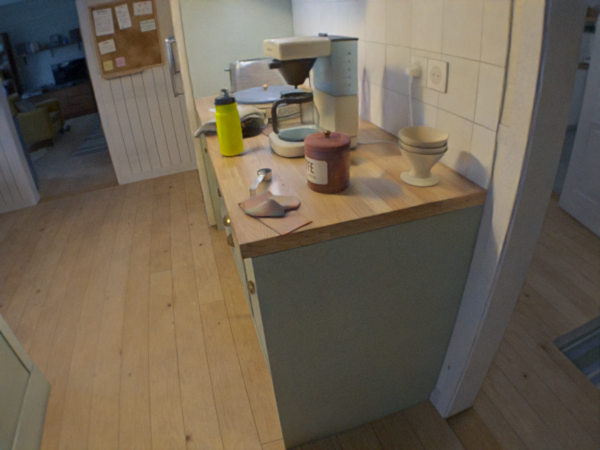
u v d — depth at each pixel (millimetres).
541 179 768
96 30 2614
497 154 813
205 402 1408
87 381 1489
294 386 1029
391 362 1118
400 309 994
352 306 927
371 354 1061
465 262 984
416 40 979
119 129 3102
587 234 2185
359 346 1022
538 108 662
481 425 1215
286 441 1187
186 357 1610
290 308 865
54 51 5963
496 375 1398
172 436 1276
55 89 6098
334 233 791
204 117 1611
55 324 1800
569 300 1701
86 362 1583
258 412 1363
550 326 1576
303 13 1769
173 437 1272
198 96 2033
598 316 1573
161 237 2493
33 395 1276
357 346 1019
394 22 1055
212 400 1415
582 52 4035
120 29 2677
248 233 764
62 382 1477
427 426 1252
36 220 2866
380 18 1123
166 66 2965
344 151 847
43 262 2313
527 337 1543
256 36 1956
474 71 799
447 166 998
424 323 1066
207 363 1578
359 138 1227
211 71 1984
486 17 706
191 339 1702
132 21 2677
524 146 712
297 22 1887
